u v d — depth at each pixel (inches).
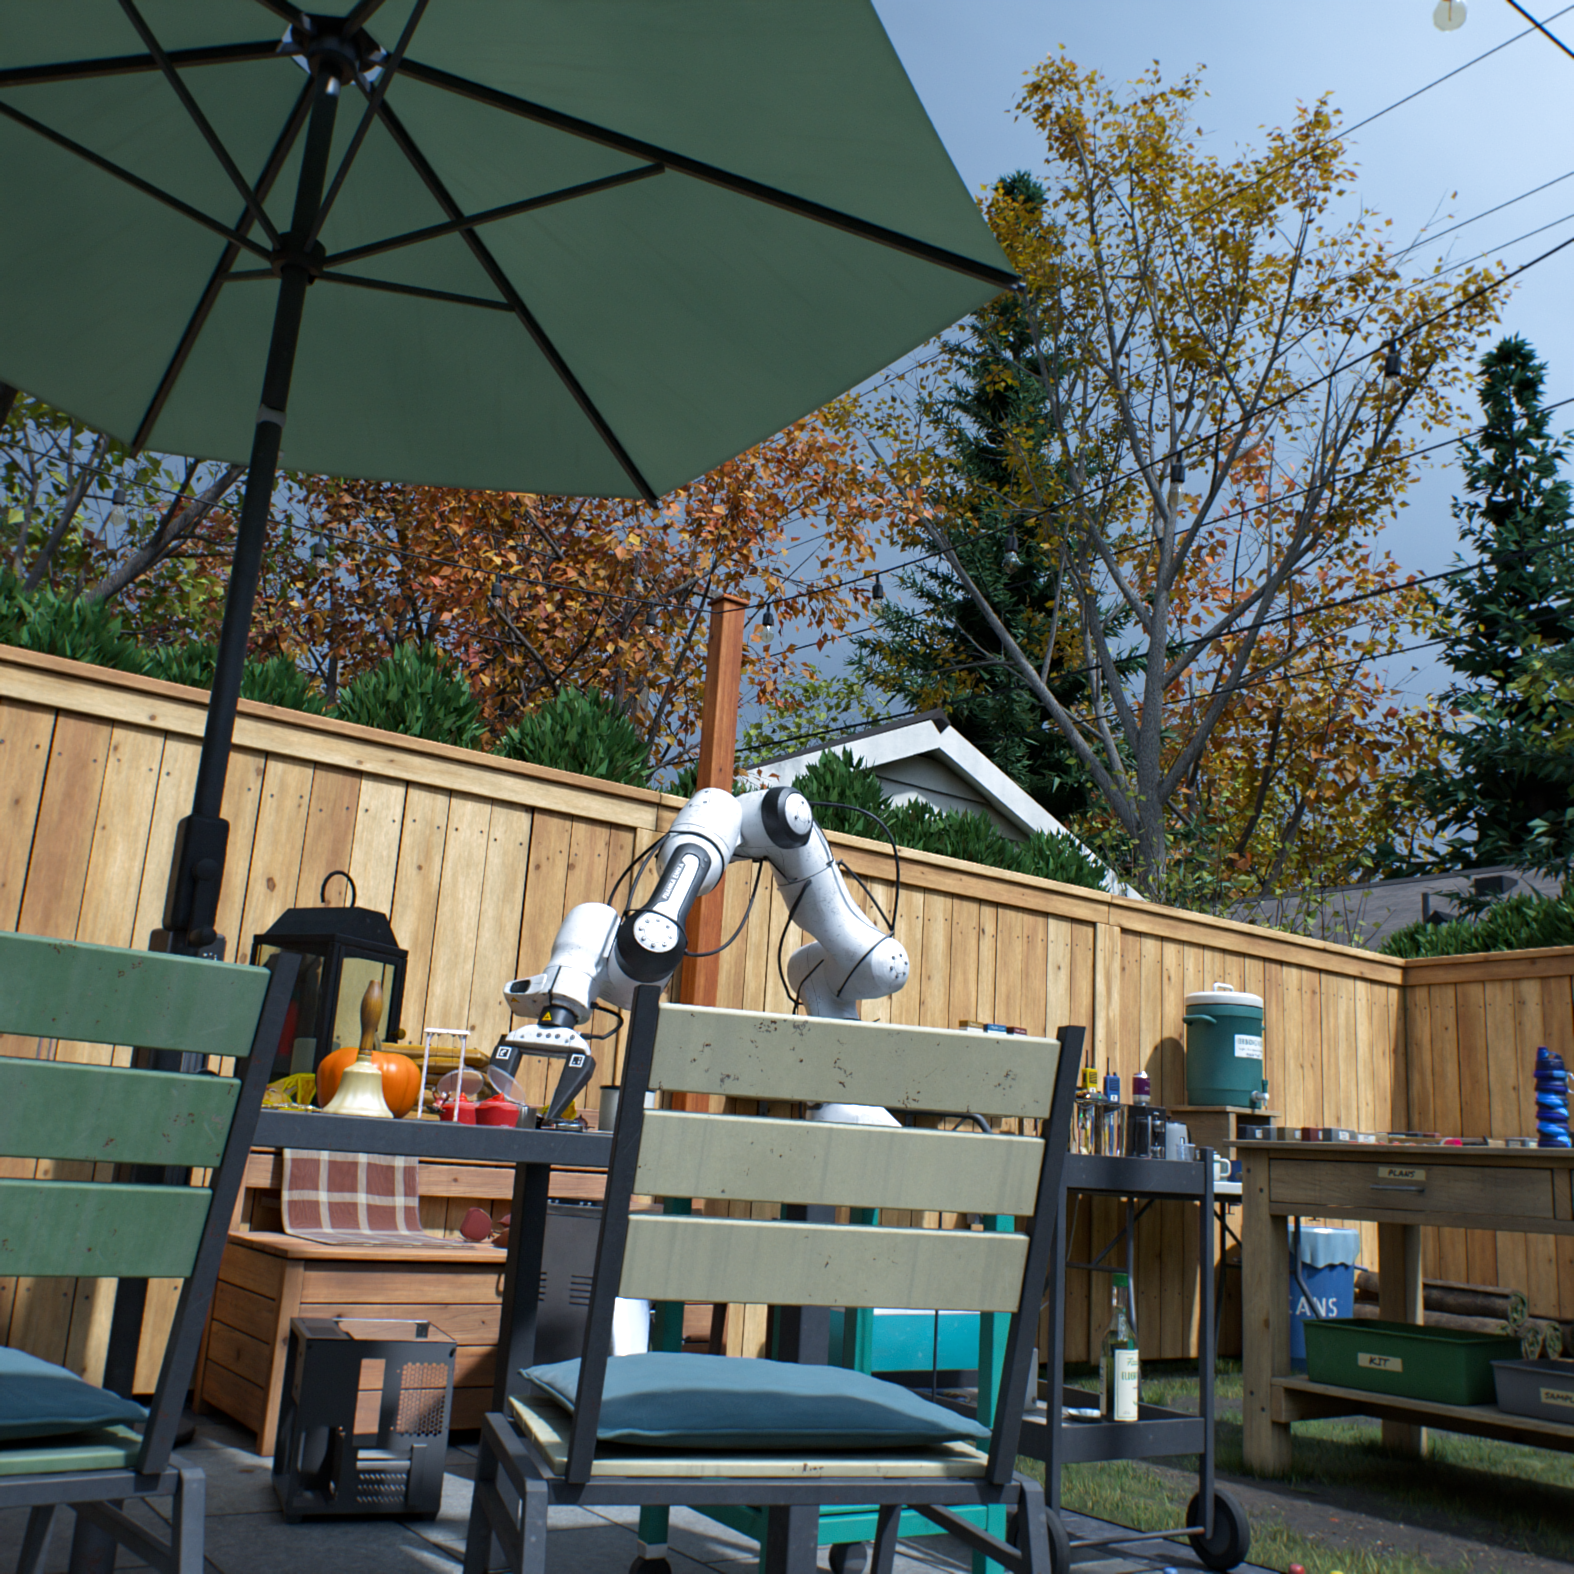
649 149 92.74
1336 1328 146.17
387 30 89.67
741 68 80.07
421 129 97.53
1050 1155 53.32
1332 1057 268.89
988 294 95.23
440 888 172.33
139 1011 44.29
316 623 283.81
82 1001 43.20
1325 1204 148.82
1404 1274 166.55
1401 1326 153.07
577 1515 115.77
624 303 106.32
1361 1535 124.23
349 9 88.44
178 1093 45.40
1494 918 325.90
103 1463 46.57
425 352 114.39
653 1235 49.78
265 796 161.95
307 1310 132.58
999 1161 52.94
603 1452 52.48
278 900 160.92
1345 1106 268.86
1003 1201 53.11
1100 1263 224.50
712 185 94.23
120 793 152.96
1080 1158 110.43
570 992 83.21
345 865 166.02
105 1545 70.48
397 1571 97.28
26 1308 140.00
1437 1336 149.84
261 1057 46.78
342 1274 134.96
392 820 170.17
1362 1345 143.74
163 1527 103.39
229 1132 46.65
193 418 121.42
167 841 155.04
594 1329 49.38
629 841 188.42
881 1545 66.21
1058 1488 103.76
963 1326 183.98
